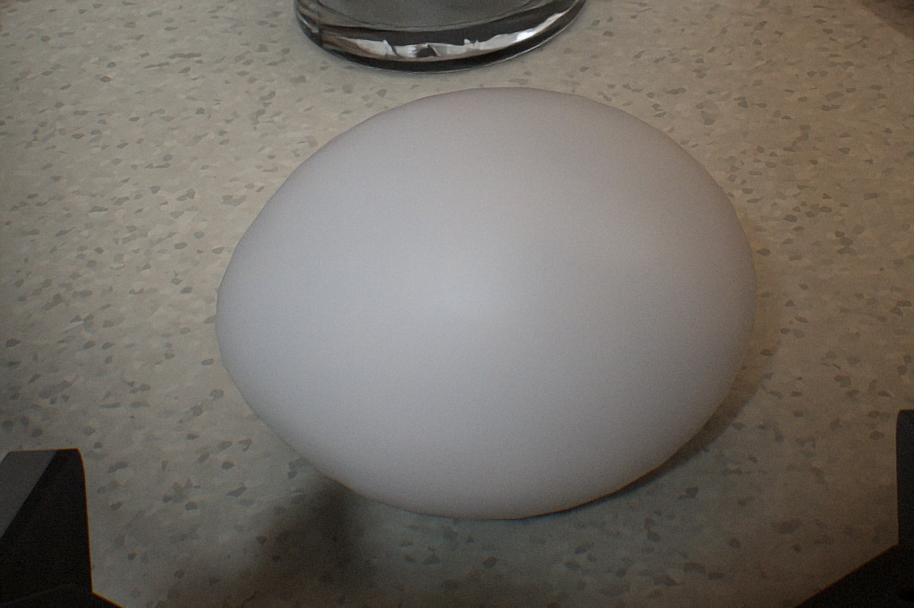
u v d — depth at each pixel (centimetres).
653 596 30.8
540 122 30.2
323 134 41.5
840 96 41.3
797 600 30.5
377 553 31.9
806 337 35.4
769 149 40.0
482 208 29.1
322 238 29.5
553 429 29.0
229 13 45.7
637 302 29.1
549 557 31.6
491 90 31.4
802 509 32.0
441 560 31.7
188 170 40.8
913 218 37.9
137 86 43.4
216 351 36.1
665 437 30.1
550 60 43.2
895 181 38.9
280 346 29.6
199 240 38.8
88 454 34.2
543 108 30.6
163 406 35.0
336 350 29.1
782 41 43.2
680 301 29.5
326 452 29.9
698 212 30.3
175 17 45.7
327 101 42.5
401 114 30.9
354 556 31.9
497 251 28.8
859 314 35.8
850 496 32.2
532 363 28.7
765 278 36.8
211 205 39.7
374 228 29.2
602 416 29.2
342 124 41.7
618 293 29.0
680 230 29.8
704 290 29.8
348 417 29.2
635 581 31.0
